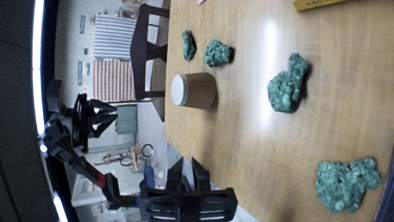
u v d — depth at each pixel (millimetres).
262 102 280
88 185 2677
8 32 1333
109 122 307
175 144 640
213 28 397
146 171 2612
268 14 247
